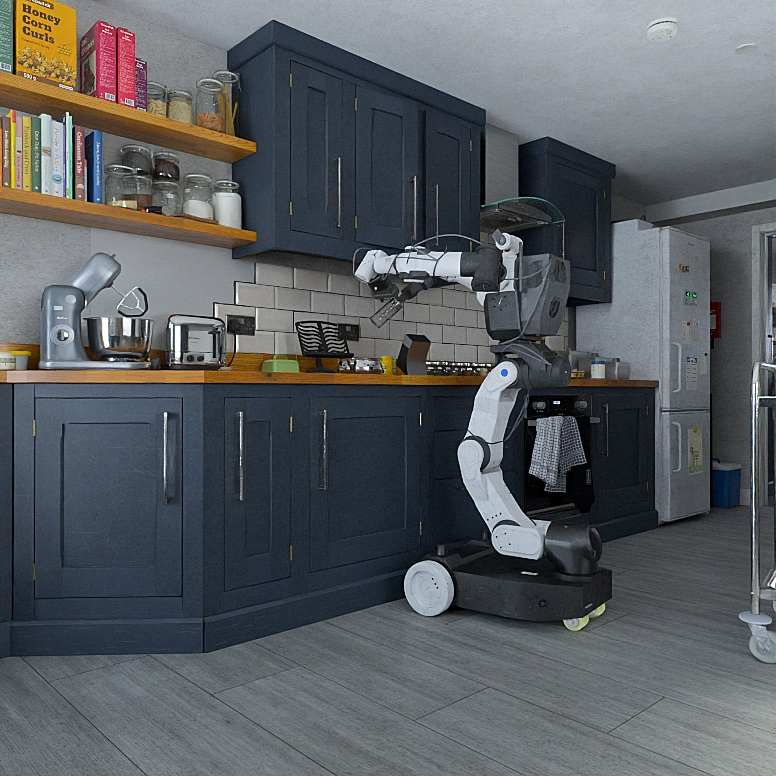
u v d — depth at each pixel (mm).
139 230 2693
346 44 2972
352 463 2714
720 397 5343
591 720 1800
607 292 4515
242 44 2938
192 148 2848
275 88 2801
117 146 2709
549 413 3571
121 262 2718
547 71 3223
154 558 2277
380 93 3162
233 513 2351
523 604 2468
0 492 2237
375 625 2527
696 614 2655
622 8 2697
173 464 2272
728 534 4138
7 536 2250
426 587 2647
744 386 5216
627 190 5130
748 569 3327
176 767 1576
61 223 2569
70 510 2267
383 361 3370
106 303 2678
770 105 3614
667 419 4312
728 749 1657
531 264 2581
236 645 2329
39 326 2517
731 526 4383
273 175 2803
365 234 3112
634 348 4472
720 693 1963
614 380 3980
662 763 1594
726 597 2874
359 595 2699
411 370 3258
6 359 2231
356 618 2604
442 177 3459
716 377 5365
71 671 2117
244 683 2027
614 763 1593
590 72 3234
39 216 2480
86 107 2440
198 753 1637
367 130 3120
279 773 1551
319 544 2594
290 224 2852
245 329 3083
